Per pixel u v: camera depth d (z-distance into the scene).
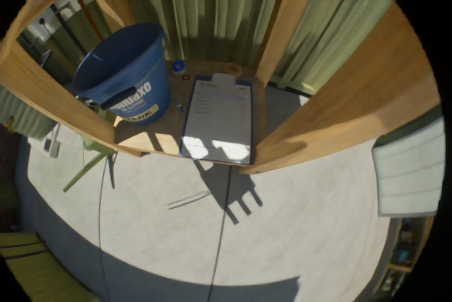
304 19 0.289
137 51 0.328
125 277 0.419
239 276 0.458
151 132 0.416
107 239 0.483
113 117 0.532
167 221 0.537
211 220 0.544
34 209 0.416
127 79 0.205
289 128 0.208
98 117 0.305
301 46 0.410
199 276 0.459
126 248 0.481
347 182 0.580
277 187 0.584
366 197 0.536
